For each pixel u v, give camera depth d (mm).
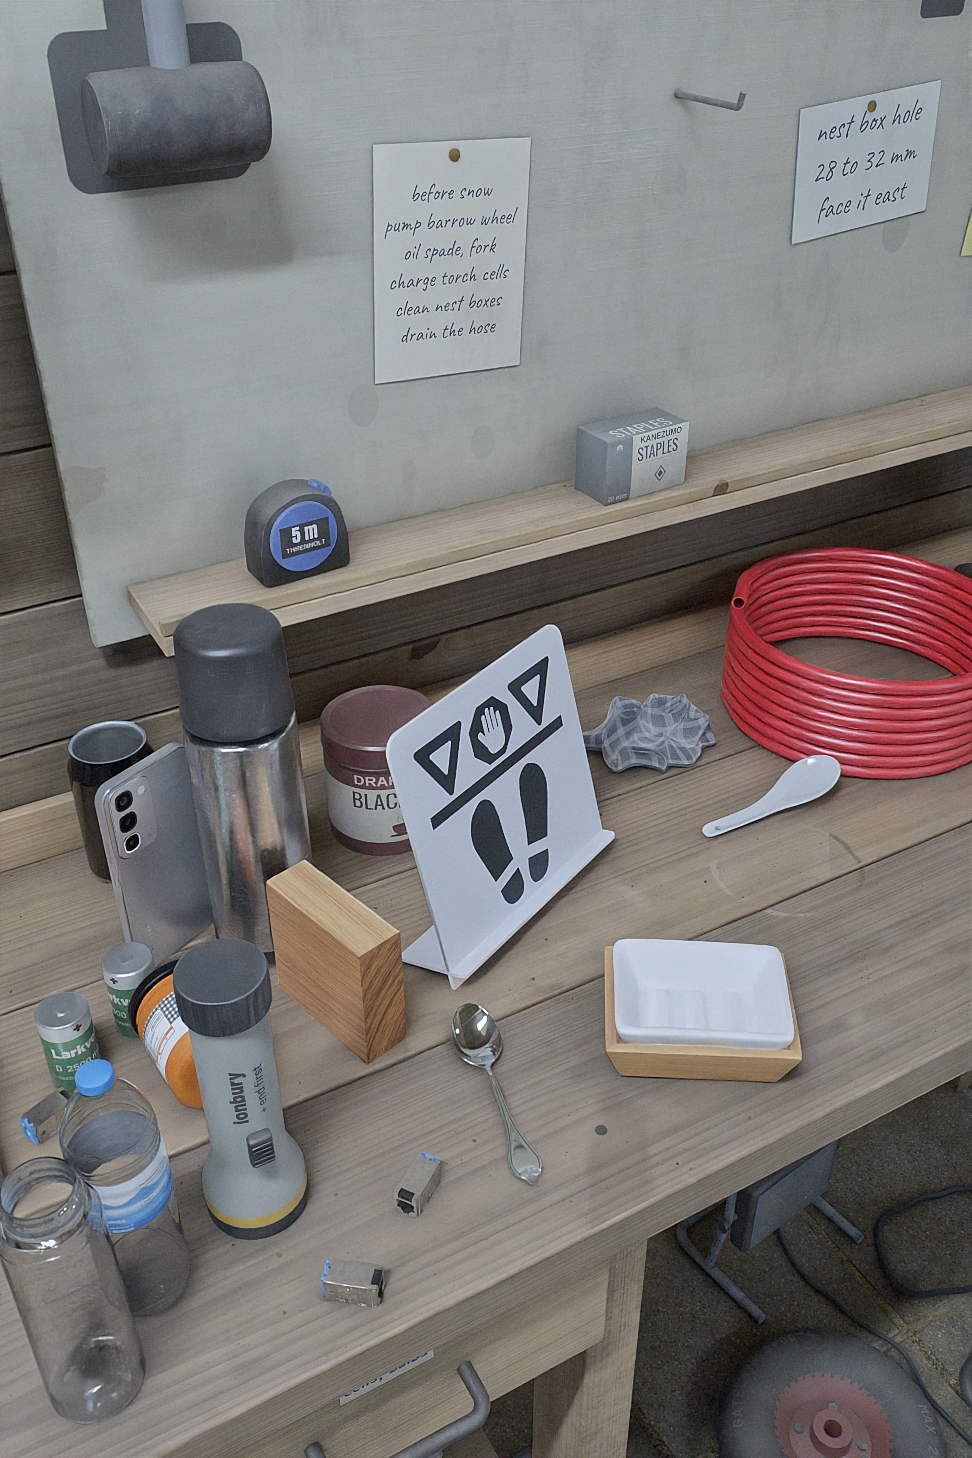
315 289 921
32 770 1026
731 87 1004
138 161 759
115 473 916
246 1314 725
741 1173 820
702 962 895
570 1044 886
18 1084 861
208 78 760
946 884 1018
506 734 943
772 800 1097
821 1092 850
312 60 845
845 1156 1867
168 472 934
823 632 1322
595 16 923
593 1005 915
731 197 1053
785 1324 1656
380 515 1039
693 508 1075
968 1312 1667
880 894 1009
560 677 988
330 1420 753
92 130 765
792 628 1316
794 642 1329
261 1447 732
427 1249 757
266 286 903
